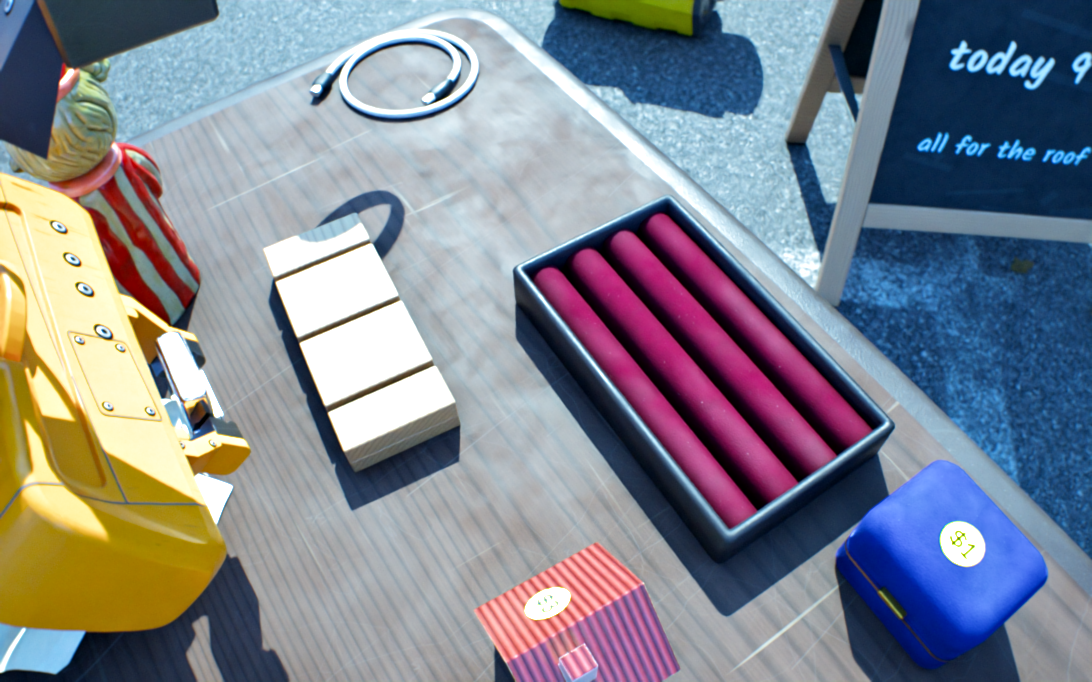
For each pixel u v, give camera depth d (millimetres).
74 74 330
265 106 570
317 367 405
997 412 1248
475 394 423
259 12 1970
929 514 319
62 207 312
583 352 402
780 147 1627
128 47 186
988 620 293
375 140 544
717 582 361
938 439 402
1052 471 1180
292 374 431
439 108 559
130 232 397
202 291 466
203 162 535
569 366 423
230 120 562
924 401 417
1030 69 1062
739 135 1649
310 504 385
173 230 436
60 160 337
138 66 1849
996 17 1018
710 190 1552
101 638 342
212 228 497
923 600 306
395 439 390
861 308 1378
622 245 451
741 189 1553
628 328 420
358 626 349
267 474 395
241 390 425
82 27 175
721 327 434
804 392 395
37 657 305
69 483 206
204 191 518
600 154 532
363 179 521
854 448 368
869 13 1287
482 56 600
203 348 441
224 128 557
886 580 325
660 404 390
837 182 1566
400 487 391
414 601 357
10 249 266
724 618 351
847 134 1654
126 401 255
